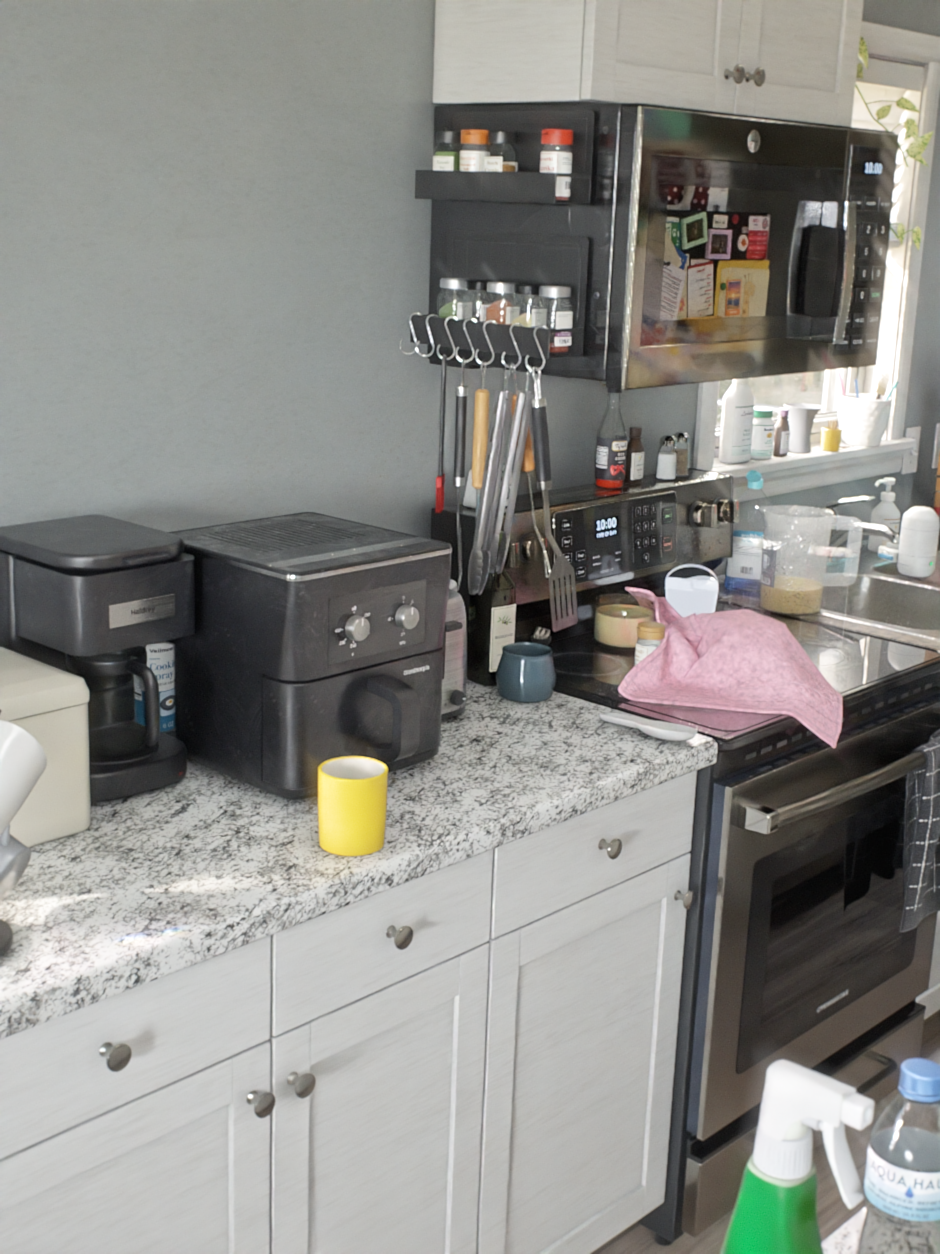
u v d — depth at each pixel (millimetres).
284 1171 1945
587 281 2443
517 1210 2342
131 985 1667
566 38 2396
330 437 2586
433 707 2225
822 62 2824
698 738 2413
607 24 2380
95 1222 1750
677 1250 2686
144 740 2071
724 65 2607
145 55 2196
